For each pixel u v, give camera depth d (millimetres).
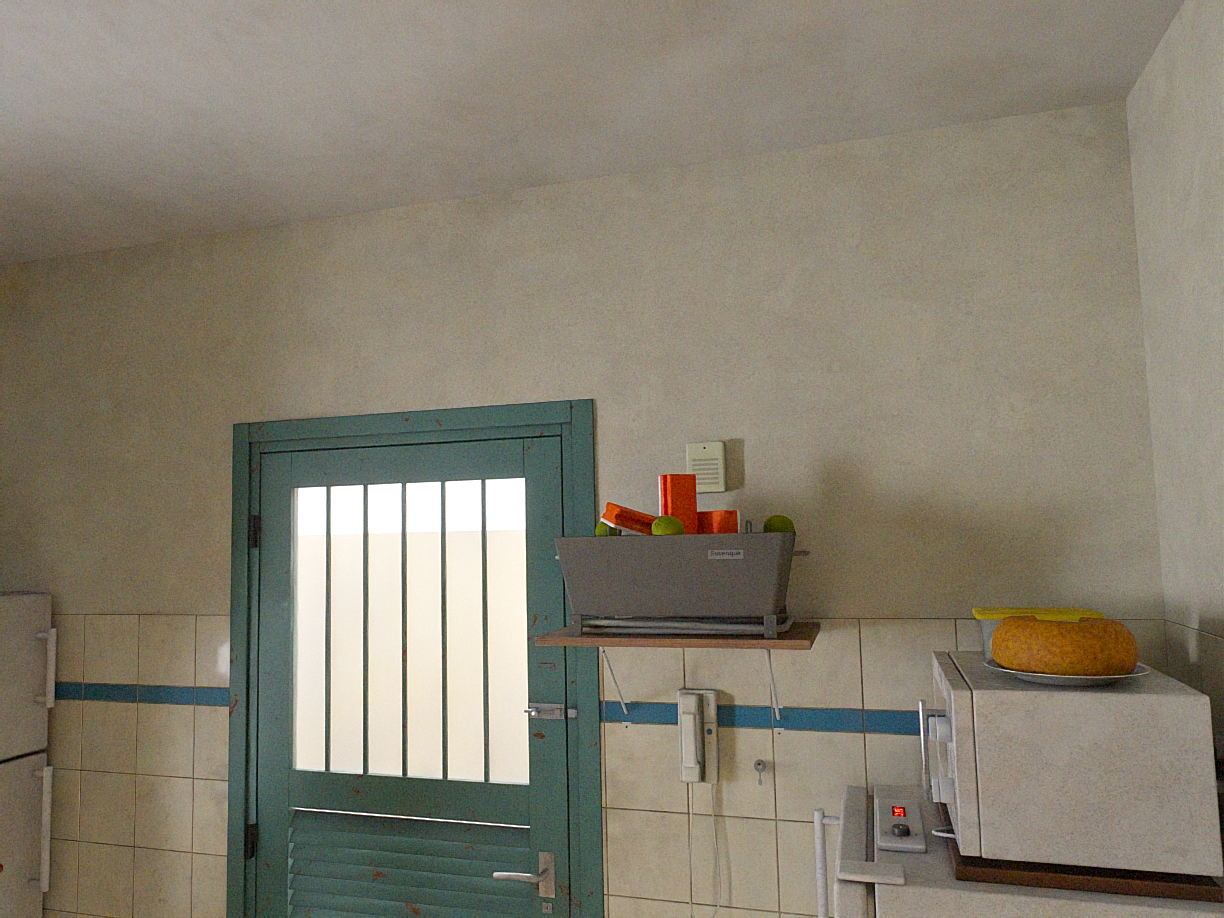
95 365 2610
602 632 1802
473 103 1795
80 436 2606
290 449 2388
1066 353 1841
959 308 1910
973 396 1888
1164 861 1267
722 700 1993
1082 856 1298
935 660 1698
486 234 2261
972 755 1352
